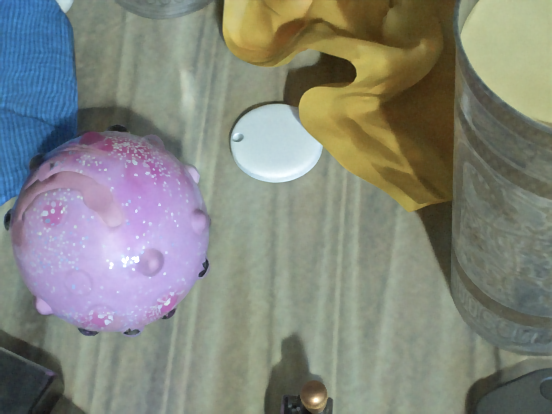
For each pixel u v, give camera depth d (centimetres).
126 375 39.1
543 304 35.3
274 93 46.5
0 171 44.2
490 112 29.1
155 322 40.3
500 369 38.6
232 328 40.0
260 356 39.3
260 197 43.4
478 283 36.6
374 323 39.9
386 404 38.0
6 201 43.6
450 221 42.4
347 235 42.2
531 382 37.4
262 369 39.0
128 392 38.7
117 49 48.4
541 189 29.9
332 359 39.1
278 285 41.0
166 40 48.6
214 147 45.0
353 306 40.3
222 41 48.4
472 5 31.8
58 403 38.5
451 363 38.8
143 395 38.6
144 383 38.8
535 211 30.9
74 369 39.3
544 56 30.8
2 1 47.7
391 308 40.2
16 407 37.0
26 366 37.9
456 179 34.4
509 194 31.1
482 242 34.4
